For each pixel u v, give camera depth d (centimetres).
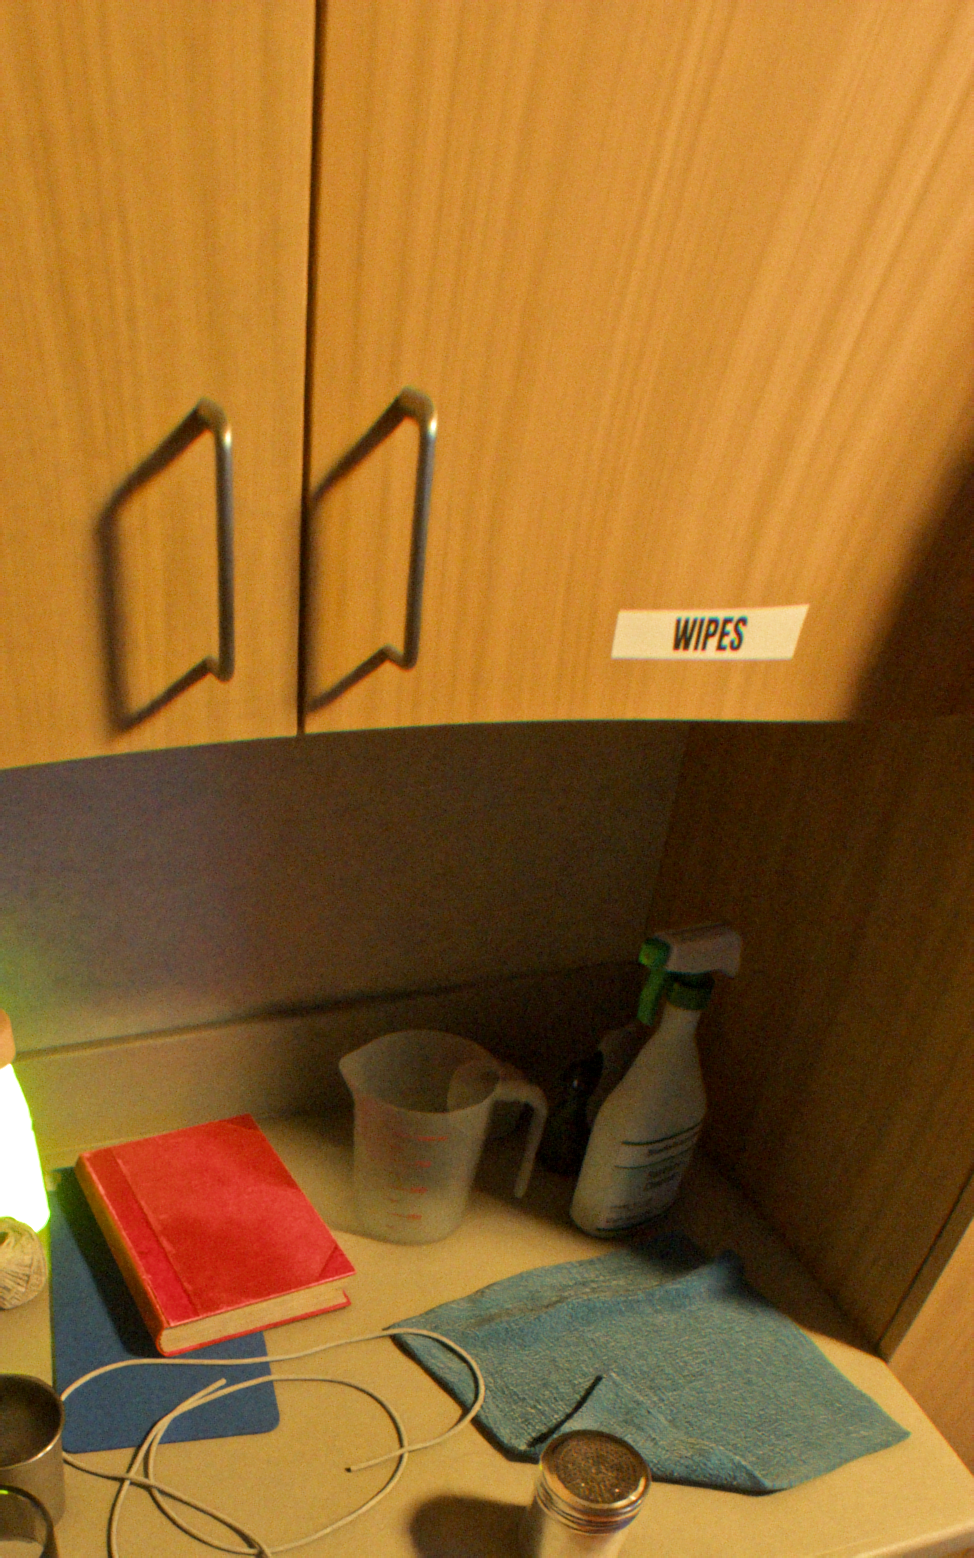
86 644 48.7
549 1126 102.8
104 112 39.1
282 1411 87.0
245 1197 97.0
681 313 46.2
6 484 42.8
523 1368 89.4
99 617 47.9
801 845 84.1
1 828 85.0
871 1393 88.4
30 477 42.9
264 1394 87.6
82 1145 107.4
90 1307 93.5
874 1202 87.5
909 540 54.9
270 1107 110.3
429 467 43.8
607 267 44.6
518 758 91.7
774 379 48.6
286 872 94.5
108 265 40.3
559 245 43.8
